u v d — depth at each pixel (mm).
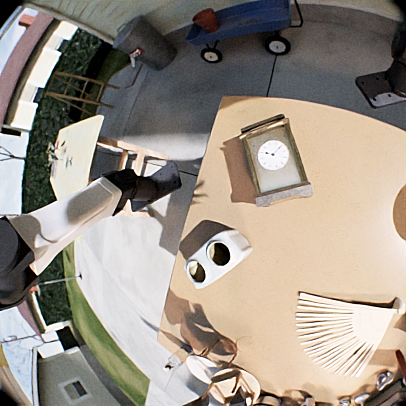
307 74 800
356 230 194
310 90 806
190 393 1299
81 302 3214
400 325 116
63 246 165
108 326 2349
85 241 2636
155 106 1578
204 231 340
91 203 218
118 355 2271
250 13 738
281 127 215
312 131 231
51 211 155
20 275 88
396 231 154
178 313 378
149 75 1718
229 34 810
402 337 104
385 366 103
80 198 208
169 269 1402
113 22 1031
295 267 245
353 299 184
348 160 201
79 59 2612
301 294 229
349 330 171
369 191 183
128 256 1758
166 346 410
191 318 356
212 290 327
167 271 1416
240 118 300
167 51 1361
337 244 210
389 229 161
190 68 1342
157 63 1459
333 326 190
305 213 241
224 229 316
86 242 2600
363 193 189
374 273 170
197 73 1292
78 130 908
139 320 1713
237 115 304
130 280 1757
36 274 120
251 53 1006
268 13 664
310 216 236
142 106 1716
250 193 291
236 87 1087
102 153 2243
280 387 221
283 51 824
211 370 237
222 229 318
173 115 1421
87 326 3318
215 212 327
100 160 2266
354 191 197
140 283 1647
